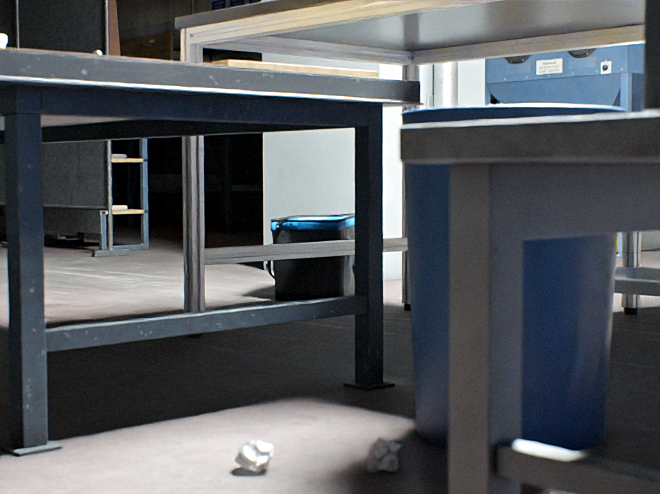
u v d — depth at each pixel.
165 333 1.784
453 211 1.056
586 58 5.549
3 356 2.496
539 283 1.575
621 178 1.186
